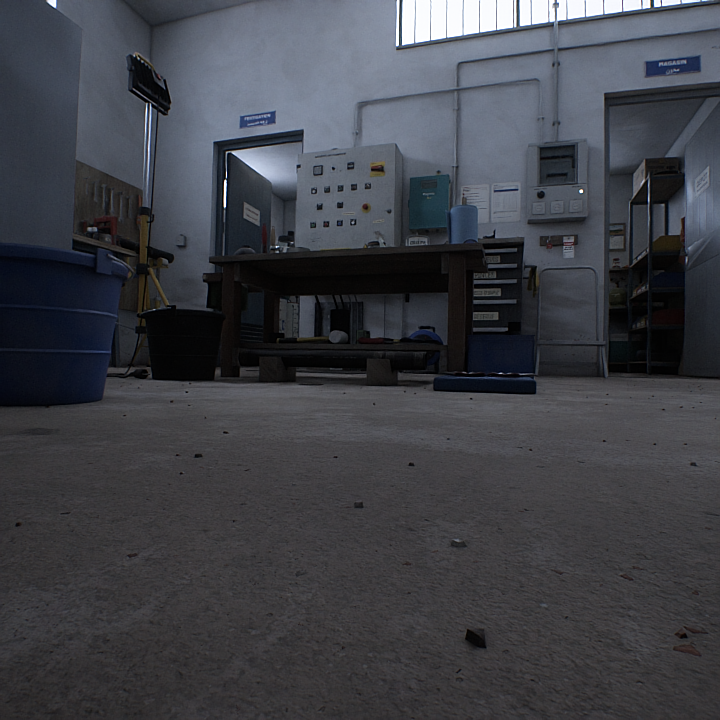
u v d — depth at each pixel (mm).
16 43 985
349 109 4010
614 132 4958
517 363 1817
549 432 590
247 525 241
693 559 204
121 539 217
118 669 125
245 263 2106
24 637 137
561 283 3522
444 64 3781
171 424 596
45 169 1065
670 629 149
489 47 3679
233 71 4340
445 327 3767
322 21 4088
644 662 132
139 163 4535
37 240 1053
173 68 4534
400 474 358
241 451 433
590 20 3463
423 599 169
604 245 3511
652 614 158
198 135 4442
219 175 4464
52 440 463
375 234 3665
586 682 124
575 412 841
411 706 115
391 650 138
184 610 157
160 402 879
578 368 3485
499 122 3656
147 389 1217
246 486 315
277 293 2461
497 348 1843
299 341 2122
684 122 4682
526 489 320
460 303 1806
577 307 3489
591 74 3465
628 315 5495
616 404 1027
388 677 126
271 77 4226
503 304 3060
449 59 3769
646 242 5973
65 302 774
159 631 144
